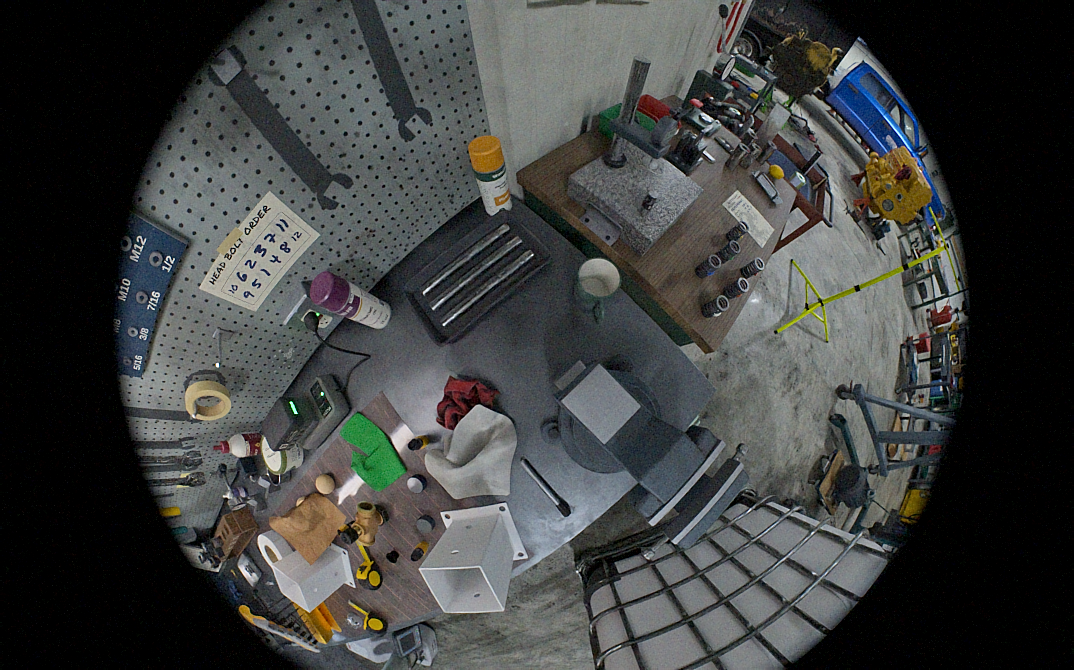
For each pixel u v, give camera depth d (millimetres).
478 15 228
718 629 324
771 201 622
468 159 463
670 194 516
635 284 626
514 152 583
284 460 372
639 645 393
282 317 334
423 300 536
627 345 513
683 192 519
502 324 526
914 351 1080
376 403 485
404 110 280
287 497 407
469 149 401
